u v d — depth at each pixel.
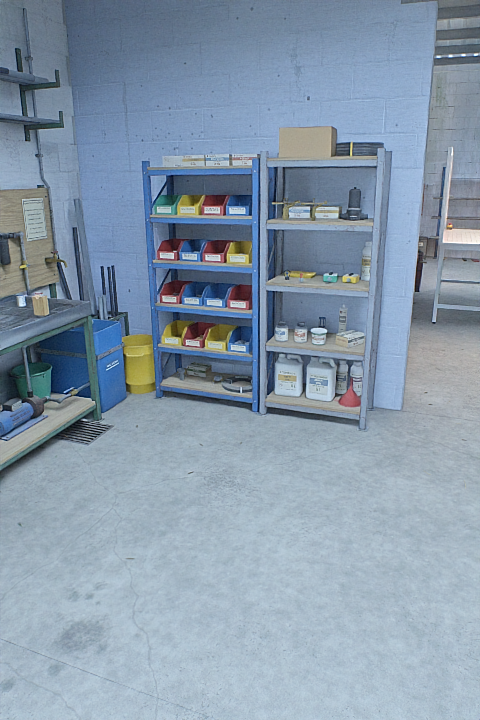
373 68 3.133
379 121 3.211
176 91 3.597
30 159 3.567
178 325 4.019
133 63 3.639
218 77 3.467
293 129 3.110
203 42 3.433
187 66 3.516
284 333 3.516
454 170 10.159
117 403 3.871
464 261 10.142
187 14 3.412
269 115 3.429
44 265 3.738
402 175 3.260
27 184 3.570
